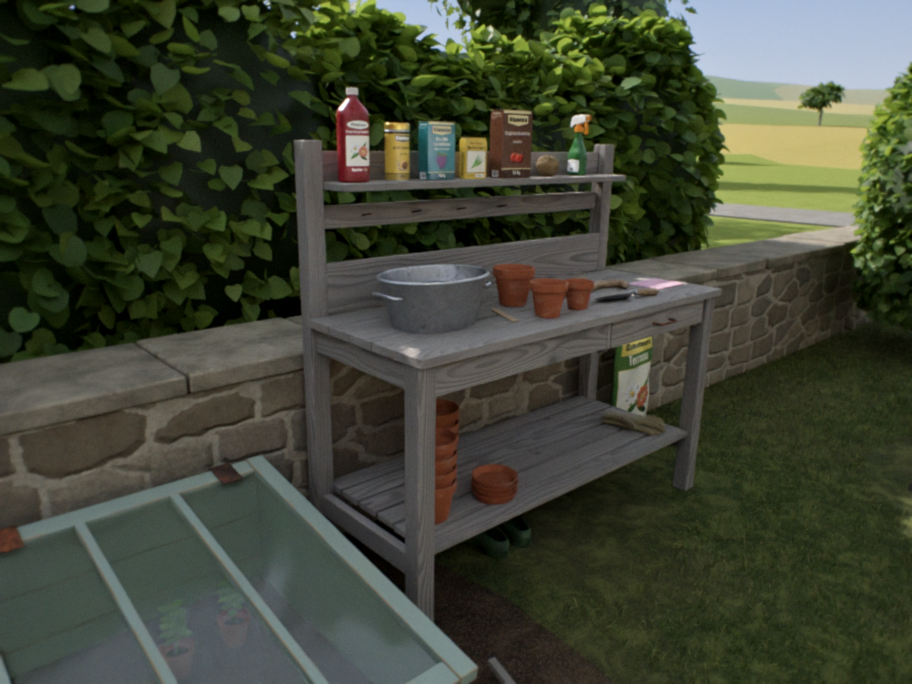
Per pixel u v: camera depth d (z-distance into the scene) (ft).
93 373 6.626
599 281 8.692
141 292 8.046
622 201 13.641
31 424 5.809
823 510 9.064
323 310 7.137
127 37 7.865
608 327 7.585
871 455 10.710
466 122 11.155
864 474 9.934
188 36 8.448
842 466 10.325
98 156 7.346
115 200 7.776
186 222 8.156
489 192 12.065
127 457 6.472
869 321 18.948
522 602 7.156
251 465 6.831
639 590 7.378
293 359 7.341
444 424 7.666
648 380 11.278
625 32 14.207
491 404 9.620
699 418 9.343
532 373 10.056
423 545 6.361
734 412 12.332
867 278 15.385
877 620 6.967
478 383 6.427
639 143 13.451
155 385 6.424
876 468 10.277
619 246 14.228
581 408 10.067
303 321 7.188
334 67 9.200
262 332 8.091
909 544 8.315
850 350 16.255
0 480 5.816
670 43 14.261
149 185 8.201
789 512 9.001
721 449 10.840
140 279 8.080
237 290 8.639
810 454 10.712
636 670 6.254
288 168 8.990
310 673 4.679
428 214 7.912
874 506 9.165
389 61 10.681
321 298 7.091
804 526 8.674
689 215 14.786
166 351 7.316
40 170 7.208
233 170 8.470
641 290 8.273
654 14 14.718
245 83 8.297
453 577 7.556
